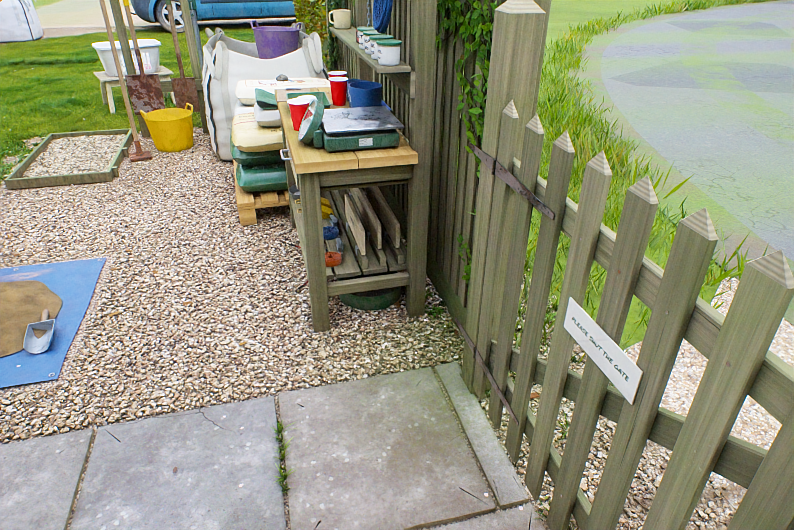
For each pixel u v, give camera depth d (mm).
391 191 3251
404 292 2571
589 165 1089
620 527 1552
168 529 1521
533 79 1436
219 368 2095
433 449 1772
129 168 3957
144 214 3281
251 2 10042
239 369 2098
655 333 961
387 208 2445
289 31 4103
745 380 784
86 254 2851
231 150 3188
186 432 1822
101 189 3609
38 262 2792
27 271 2696
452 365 2130
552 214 1250
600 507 1214
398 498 1613
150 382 2035
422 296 2359
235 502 1597
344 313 2430
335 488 1641
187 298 2512
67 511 1567
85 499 1599
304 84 3477
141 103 4373
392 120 2029
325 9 4856
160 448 1763
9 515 1554
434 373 2113
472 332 1888
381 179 2045
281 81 3568
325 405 1937
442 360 2156
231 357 2163
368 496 1619
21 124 4819
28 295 2388
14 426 1833
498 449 1778
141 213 3322
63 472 1681
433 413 1909
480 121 1731
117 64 3777
